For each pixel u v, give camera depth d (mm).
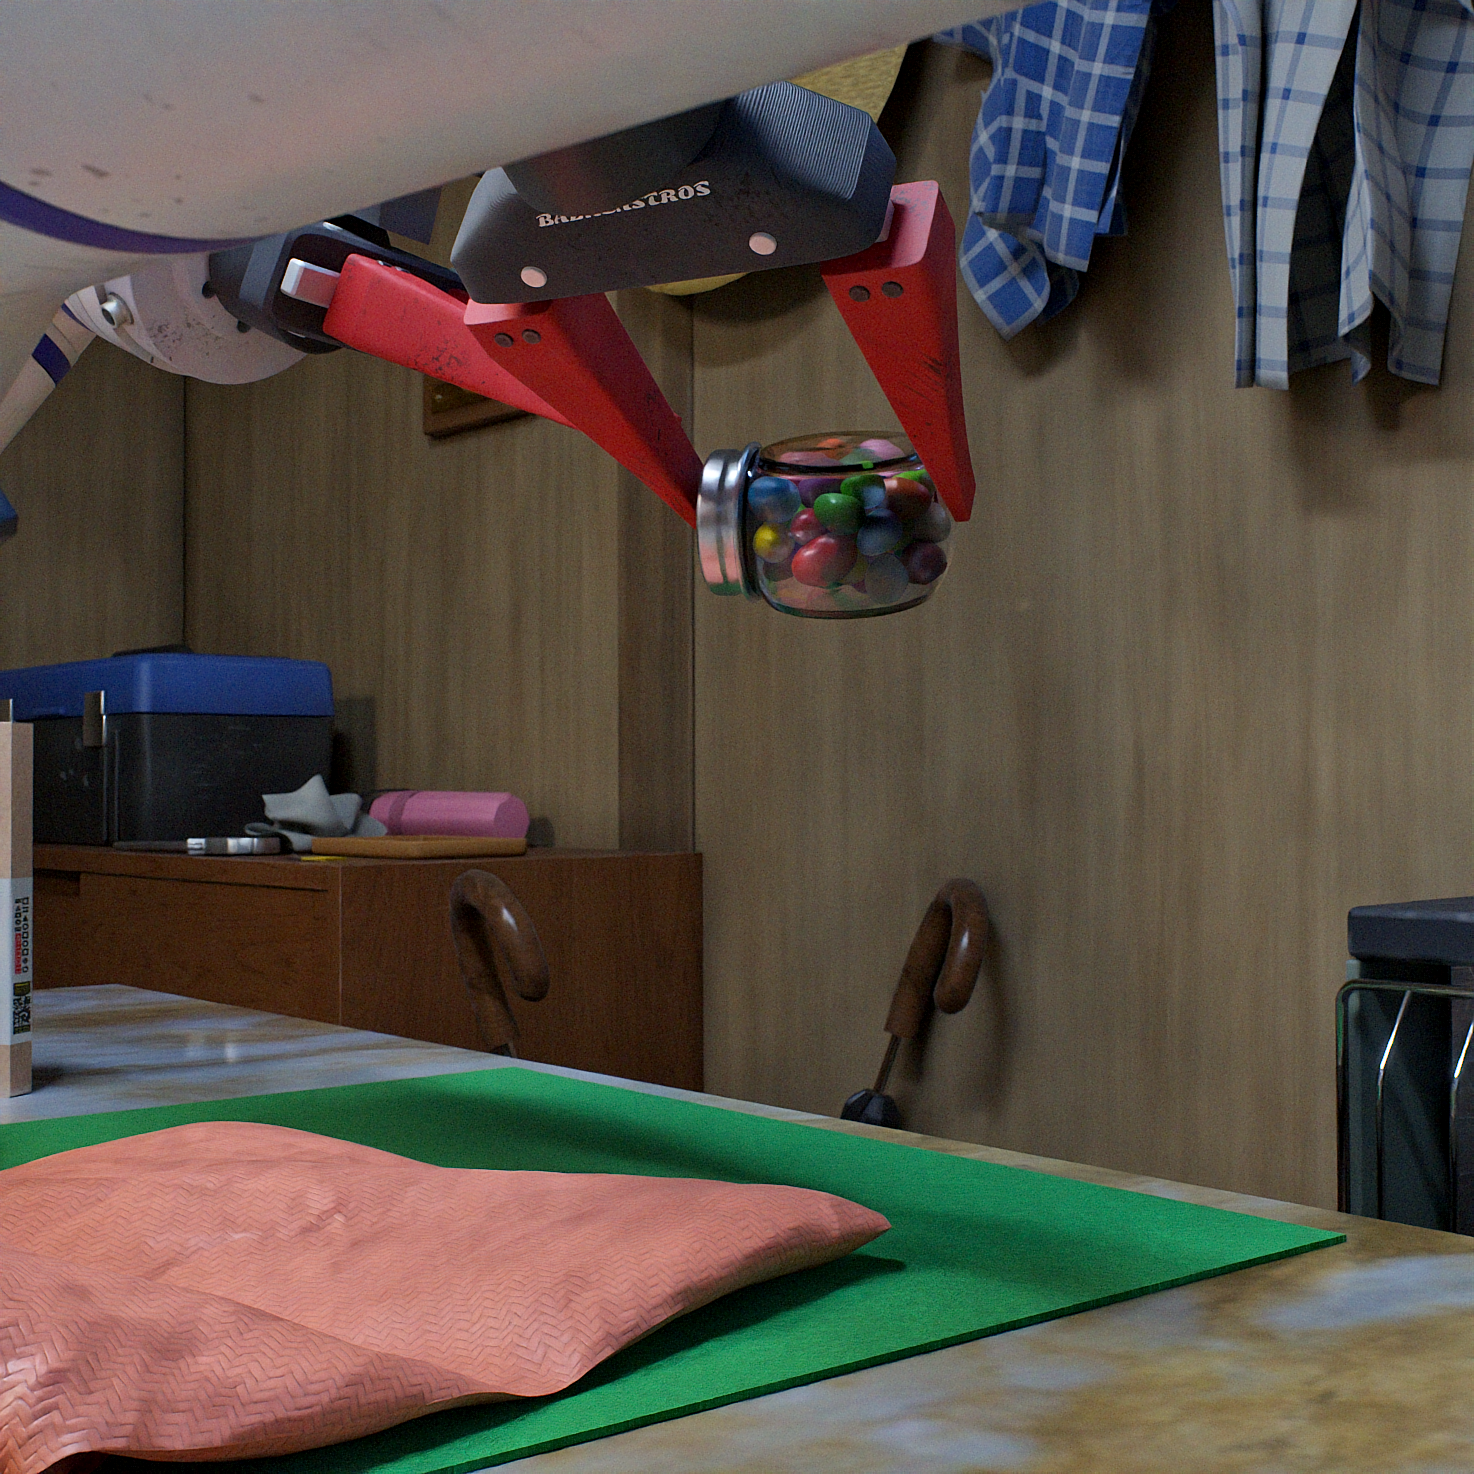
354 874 1480
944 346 427
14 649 2331
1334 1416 419
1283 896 1271
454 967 1537
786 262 405
